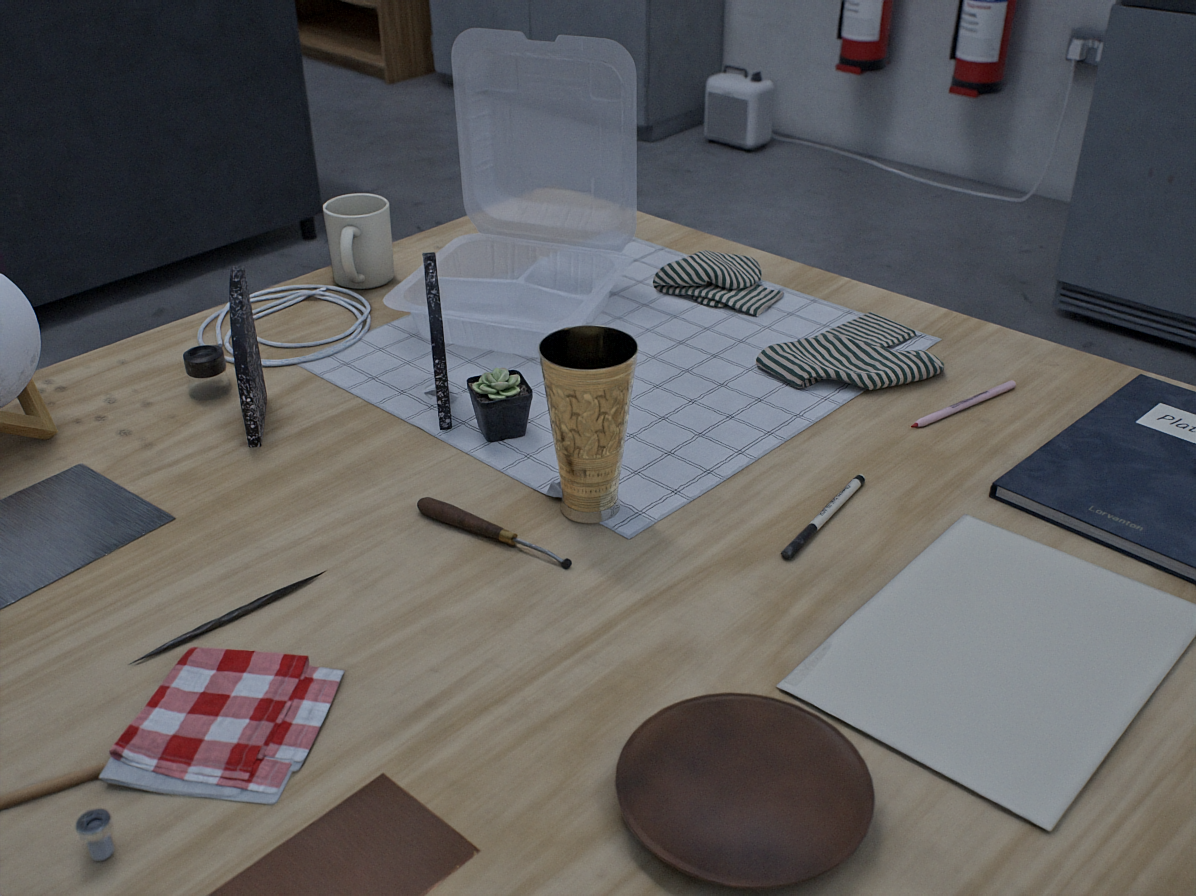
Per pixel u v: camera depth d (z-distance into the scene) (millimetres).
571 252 1656
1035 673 947
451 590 1048
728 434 1255
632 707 927
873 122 4209
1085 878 794
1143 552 1069
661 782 814
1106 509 1108
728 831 780
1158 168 2849
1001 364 1375
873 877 795
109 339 3145
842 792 808
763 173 4123
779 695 936
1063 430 1223
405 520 1136
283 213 3572
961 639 980
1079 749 880
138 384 1361
